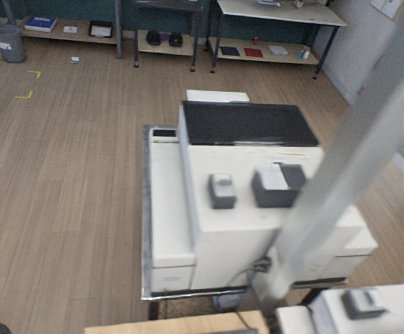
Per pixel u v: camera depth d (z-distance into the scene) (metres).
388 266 2.334
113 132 2.919
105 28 3.969
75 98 3.195
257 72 4.213
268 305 1.114
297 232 0.813
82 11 4.025
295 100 3.841
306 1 4.048
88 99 3.217
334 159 0.660
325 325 0.986
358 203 2.749
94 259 2.027
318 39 4.661
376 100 0.546
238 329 1.019
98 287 1.908
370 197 2.825
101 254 2.058
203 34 4.454
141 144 2.862
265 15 3.521
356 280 2.210
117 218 2.267
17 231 2.085
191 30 4.390
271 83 4.056
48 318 1.751
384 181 3.011
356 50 3.846
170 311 1.680
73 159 2.607
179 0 3.569
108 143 2.805
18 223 2.127
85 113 3.052
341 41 4.132
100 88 3.388
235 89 3.816
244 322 1.027
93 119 3.007
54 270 1.941
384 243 2.480
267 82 4.059
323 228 0.780
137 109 3.227
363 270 2.276
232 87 3.839
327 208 0.717
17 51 3.408
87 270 1.970
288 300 2.031
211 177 0.987
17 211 2.189
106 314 1.808
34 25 3.631
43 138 2.726
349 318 0.941
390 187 2.962
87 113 3.056
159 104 3.351
